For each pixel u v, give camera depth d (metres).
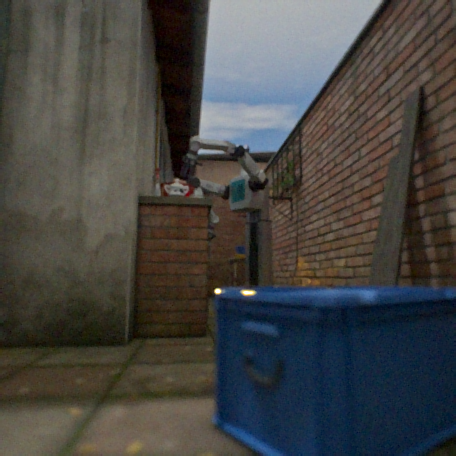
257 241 3.110
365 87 2.260
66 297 1.823
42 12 2.006
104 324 1.830
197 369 1.356
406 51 1.835
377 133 2.107
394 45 1.951
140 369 1.352
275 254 4.519
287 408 0.665
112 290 1.857
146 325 2.052
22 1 1.999
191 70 3.155
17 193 1.859
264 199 3.143
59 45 1.994
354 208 2.380
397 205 1.656
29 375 1.264
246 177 3.025
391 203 1.793
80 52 2.004
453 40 1.508
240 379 0.788
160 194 2.249
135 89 2.018
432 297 0.782
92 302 1.837
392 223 1.665
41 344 1.778
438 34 1.599
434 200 1.612
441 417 0.781
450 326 0.853
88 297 1.837
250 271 3.152
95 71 2.001
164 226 2.136
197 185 3.071
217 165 7.520
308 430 0.620
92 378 1.230
